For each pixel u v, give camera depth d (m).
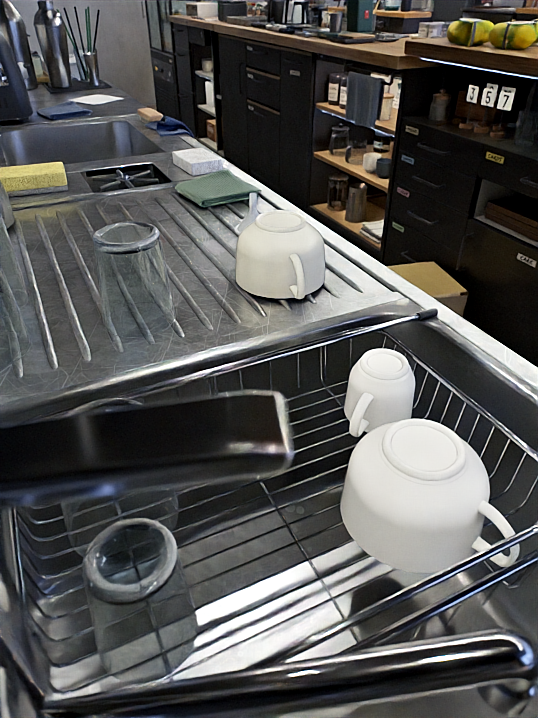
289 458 0.126
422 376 0.570
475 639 0.219
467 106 2.046
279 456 0.126
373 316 0.558
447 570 0.309
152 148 1.149
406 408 0.468
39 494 0.124
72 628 0.516
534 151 1.667
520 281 1.758
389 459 0.359
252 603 0.538
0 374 0.478
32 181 0.850
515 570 0.316
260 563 0.573
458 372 0.519
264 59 2.913
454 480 0.349
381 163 2.341
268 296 0.581
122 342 0.520
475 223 1.870
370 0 2.411
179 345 0.516
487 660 0.212
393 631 0.286
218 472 0.126
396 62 1.966
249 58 3.069
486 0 5.391
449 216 1.974
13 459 0.129
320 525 0.613
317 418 0.599
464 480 0.352
